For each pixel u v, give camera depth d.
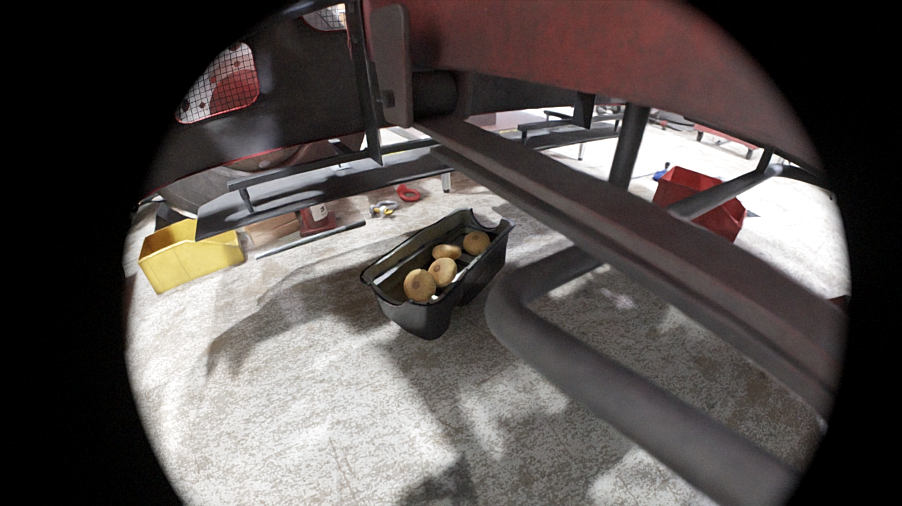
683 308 0.252
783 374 0.200
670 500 0.579
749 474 0.145
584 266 0.401
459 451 0.656
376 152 0.822
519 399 0.752
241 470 0.593
